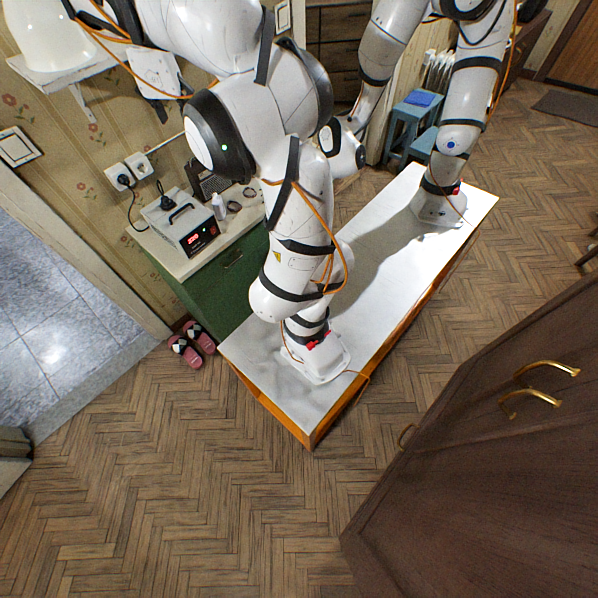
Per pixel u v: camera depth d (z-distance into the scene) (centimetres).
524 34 234.3
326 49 262.9
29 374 178.9
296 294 58.2
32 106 82.9
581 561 29.9
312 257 51.7
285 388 87.7
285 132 40.3
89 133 95.3
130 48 65.1
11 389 175.0
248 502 140.4
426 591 48.3
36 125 85.6
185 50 39.3
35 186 93.3
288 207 42.3
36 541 138.8
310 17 245.3
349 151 89.6
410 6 67.8
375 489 128.4
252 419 158.6
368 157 250.4
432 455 91.9
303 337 80.4
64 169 96.0
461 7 64.4
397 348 173.2
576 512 34.0
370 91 88.3
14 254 227.7
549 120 268.8
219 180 124.0
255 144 38.5
